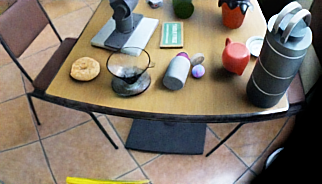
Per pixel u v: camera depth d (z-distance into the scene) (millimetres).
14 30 1023
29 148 1104
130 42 731
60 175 917
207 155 800
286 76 302
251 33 612
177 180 746
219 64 557
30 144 1132
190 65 593
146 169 862
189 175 748
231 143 811
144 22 809
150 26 779
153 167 862
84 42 813
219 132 908
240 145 771
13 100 1493
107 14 945
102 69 674
